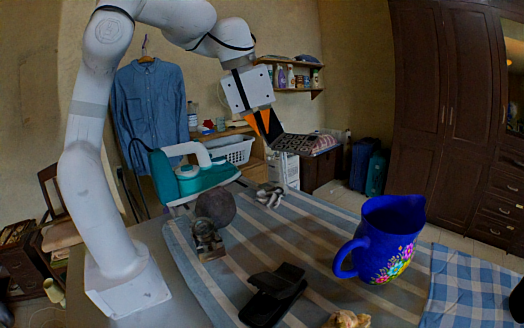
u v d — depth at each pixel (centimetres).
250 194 55.5
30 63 64.4
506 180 72.6
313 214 44.3
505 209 72.9
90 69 22.9
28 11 41.8
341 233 37.0
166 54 138.7
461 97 97.5
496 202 81.8
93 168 20.5
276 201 49.4
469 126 97.5
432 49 104.3
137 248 29.9
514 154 63.9
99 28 15.9
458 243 108.5
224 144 186.0
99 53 17.8
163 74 111.2
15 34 41.6
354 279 25.9
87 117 26.6
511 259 56.8
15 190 72.4
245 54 35.7
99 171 21.7
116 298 21.3
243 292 26.0
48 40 69.6
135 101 104.2
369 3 173.3
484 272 15.8
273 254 33.6
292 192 55.0
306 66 230.4
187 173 53.9
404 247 19.1
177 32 27.8
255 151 186.0
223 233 40.0
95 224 20.6
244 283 27.7
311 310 22.0
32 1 39.7
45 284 60.4
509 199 69.5
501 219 76.0
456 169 113.9
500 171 77.4
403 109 144.2
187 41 32.0
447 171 121.8
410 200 24.6
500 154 76.3
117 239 23.7
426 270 23.0
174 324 22.9
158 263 35.9
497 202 81.0
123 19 18.2
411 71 126.8
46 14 57.8
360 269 23.1
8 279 46.8
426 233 134.1
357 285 24.6
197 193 55.3
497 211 80.5
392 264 19.5
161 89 112.8
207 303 24.0
